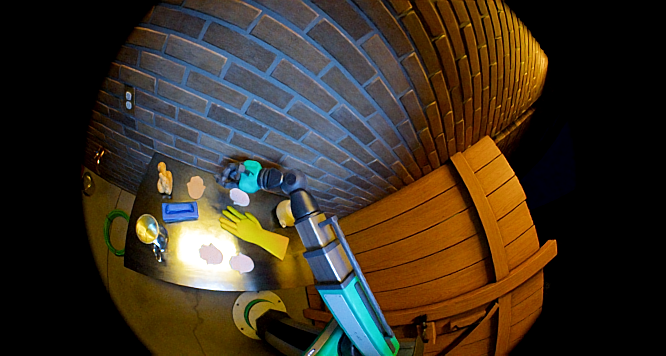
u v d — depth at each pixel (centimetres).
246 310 71.4
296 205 35.6
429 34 20.8
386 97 39.2
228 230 46.9
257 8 13.9
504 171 46.5
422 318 48.0
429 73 31.5
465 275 48.7
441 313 44.0
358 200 99.2
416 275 69.4
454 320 38.5
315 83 33.5
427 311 50.0
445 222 68.8
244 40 19.6
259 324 66.5
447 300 48.7
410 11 16.1
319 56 27.3
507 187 43.7
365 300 29.6
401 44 24.7
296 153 54.2
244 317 68.9
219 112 32.8
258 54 23.7
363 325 25.2
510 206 40.1
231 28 15.9
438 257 64.6
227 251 43.4
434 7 13.0
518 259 26.3
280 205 67.0
